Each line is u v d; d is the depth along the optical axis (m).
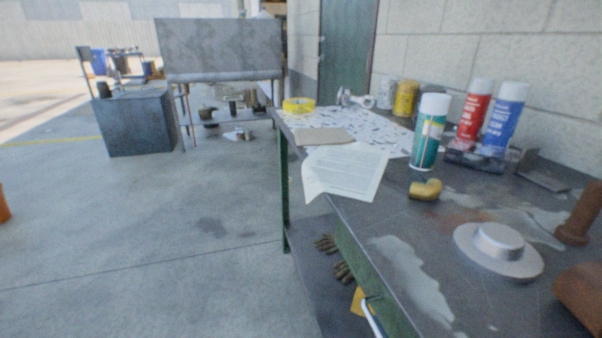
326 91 2.347
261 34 2.669
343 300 1.088
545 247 0.426
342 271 1.194
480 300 0.341
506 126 0.725
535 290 0.353
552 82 0.710
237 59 2.711
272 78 2.885
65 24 14.393
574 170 0.671
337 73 2.073
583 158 0.664
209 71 2.691
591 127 0.642
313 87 2.687
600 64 0.612
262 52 2.745
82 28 14.664
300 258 1.296
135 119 2.755
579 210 0.418
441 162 0.716
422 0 1.129
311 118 1.096
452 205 0.534
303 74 2.989
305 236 1.439
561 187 0.580
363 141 0.803
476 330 0.306
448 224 0.480
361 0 1.602
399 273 0.381
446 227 0.472
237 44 2.651
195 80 2.692
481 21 0.885
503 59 0.829
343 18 1.861
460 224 0.480
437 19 1.064
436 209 0.522
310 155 0.754
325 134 0.890
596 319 0.277
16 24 13.846
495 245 0.383
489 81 0.765
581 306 0.293
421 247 0.428
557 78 0.697
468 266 0.392
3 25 13.718
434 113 0.607
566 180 0.625
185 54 2.569
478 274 0.378
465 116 0.833
